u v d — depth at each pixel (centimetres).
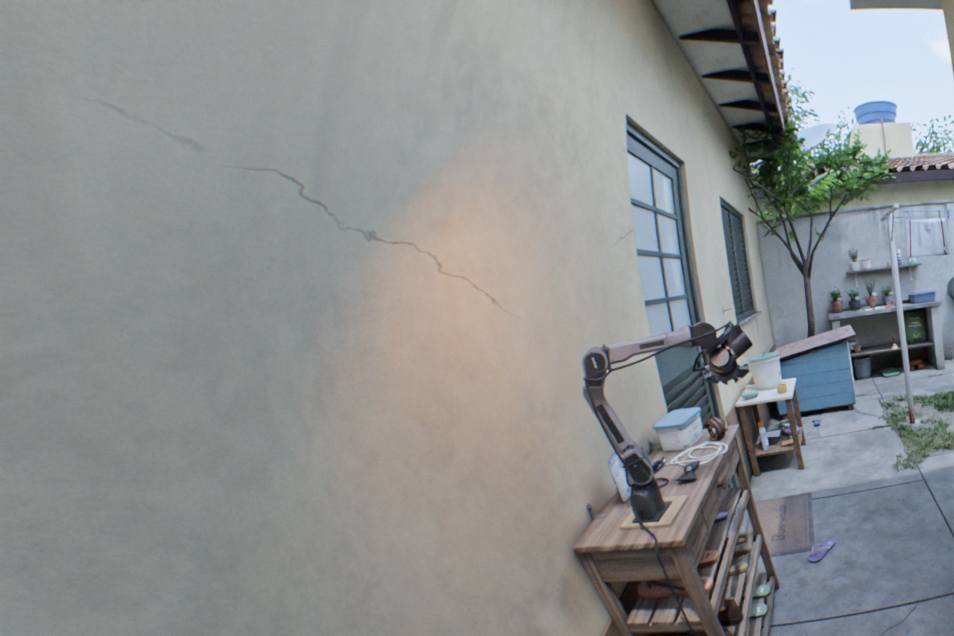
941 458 295.6
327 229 19.0
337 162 17.7
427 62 31.5
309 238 15.4
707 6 168.6
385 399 34.5
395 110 27.8
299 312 15.1
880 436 348.1
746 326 372.8
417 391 42.8
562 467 86.9
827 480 281.3
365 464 27.8
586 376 81.9
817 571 188.8
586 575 85.1
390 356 36.4
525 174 76.5
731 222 369.5
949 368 540.7
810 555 199.7
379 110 23.7
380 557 26.1
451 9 31.0
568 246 99.9
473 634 41.2
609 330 123.5
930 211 542.2
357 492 24.8
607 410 86.9
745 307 404.7
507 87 61.7
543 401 83.4
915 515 229.2
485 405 62.0
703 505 109.1
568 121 94.4
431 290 47.2
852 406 422.6
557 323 93.2
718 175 310.2
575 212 103.5
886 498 250.8
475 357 60.2
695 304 236.8
